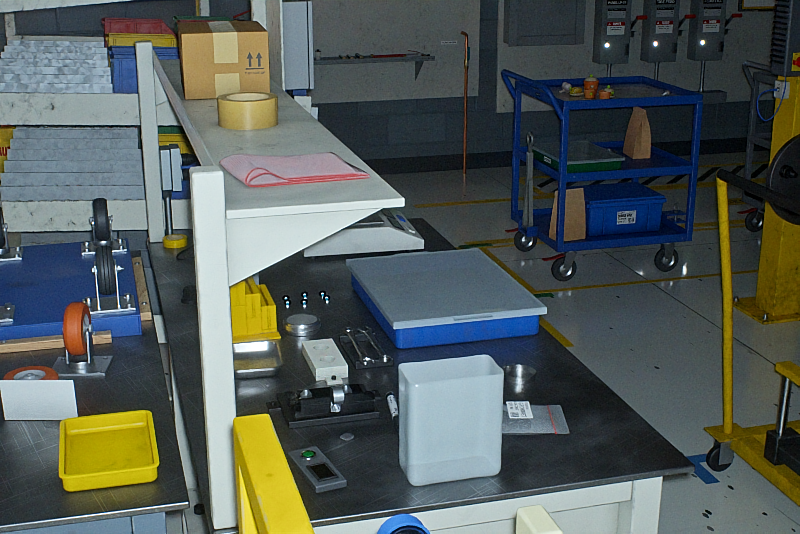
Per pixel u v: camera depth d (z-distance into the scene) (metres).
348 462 1.754
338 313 2.388
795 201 2.910
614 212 5.474
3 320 2.211
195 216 1.420
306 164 1.642
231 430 1.522
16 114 3.141
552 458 1.766
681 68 7.823
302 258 2.755
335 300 2.466
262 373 2.058
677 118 7.955
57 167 3.761
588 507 1.819
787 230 4.765
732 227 6.282
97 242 2.659
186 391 2.007
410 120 7.424
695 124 5.271
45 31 6.639
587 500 1.756
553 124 7.710
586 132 7.796
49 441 1.818
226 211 1.424
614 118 7.821
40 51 4.164
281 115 2.055
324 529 1.643
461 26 7.303
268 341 2.177
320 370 2.048
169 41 3.762
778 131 4.722
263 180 1.559
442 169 7.590
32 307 2.294
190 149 3.698
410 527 1.211
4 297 2.352
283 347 2.206
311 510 1.615
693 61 7.831
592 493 1.754
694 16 7.512
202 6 4.639
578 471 1.725
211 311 1.463
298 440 1.825
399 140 7.445
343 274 2.637
